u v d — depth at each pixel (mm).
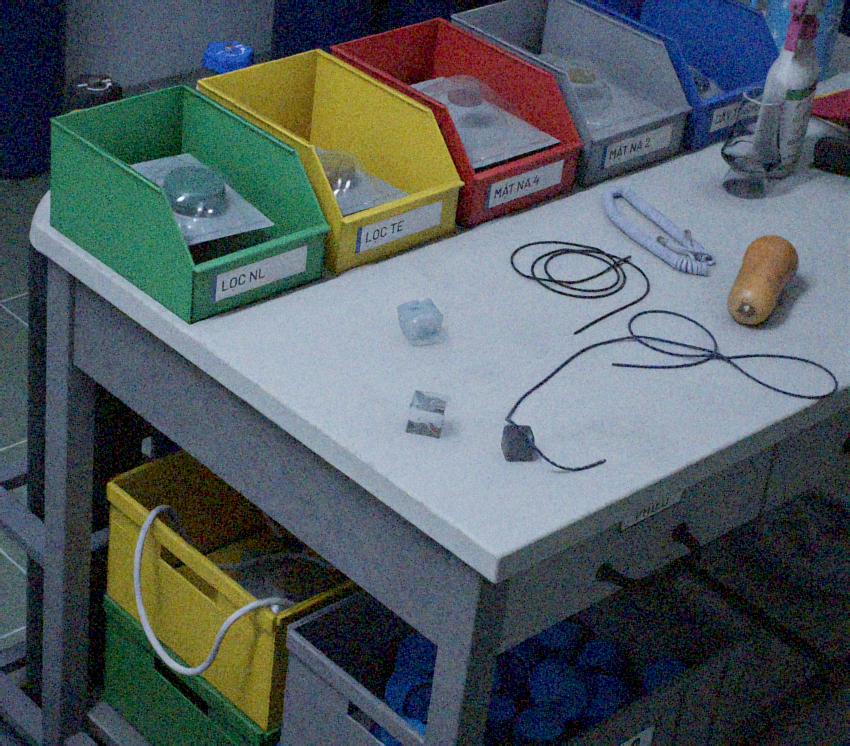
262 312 2041
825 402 2021
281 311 2046
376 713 2081
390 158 2261
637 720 2141
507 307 2100
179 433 2094
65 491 2299
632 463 1880
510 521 1783
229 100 2162
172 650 2366
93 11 4411
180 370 2057
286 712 2221
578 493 1830
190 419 2071
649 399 1977
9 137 4080
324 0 4525
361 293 2093
